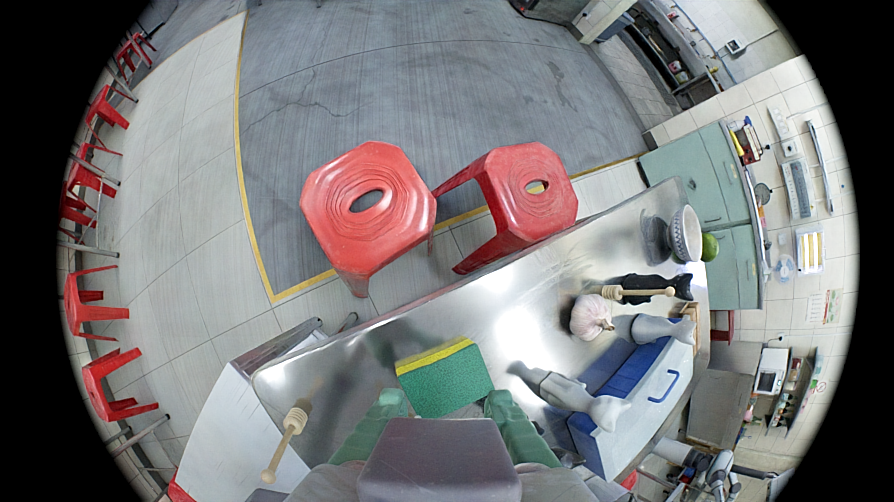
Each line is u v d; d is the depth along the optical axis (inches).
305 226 34.44
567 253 11.63
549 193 26.30
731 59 45.68
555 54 57.01
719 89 59.88
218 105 29.02
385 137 39.47
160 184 23.76
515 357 10.30
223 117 29.64
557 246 11.49
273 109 33.42
